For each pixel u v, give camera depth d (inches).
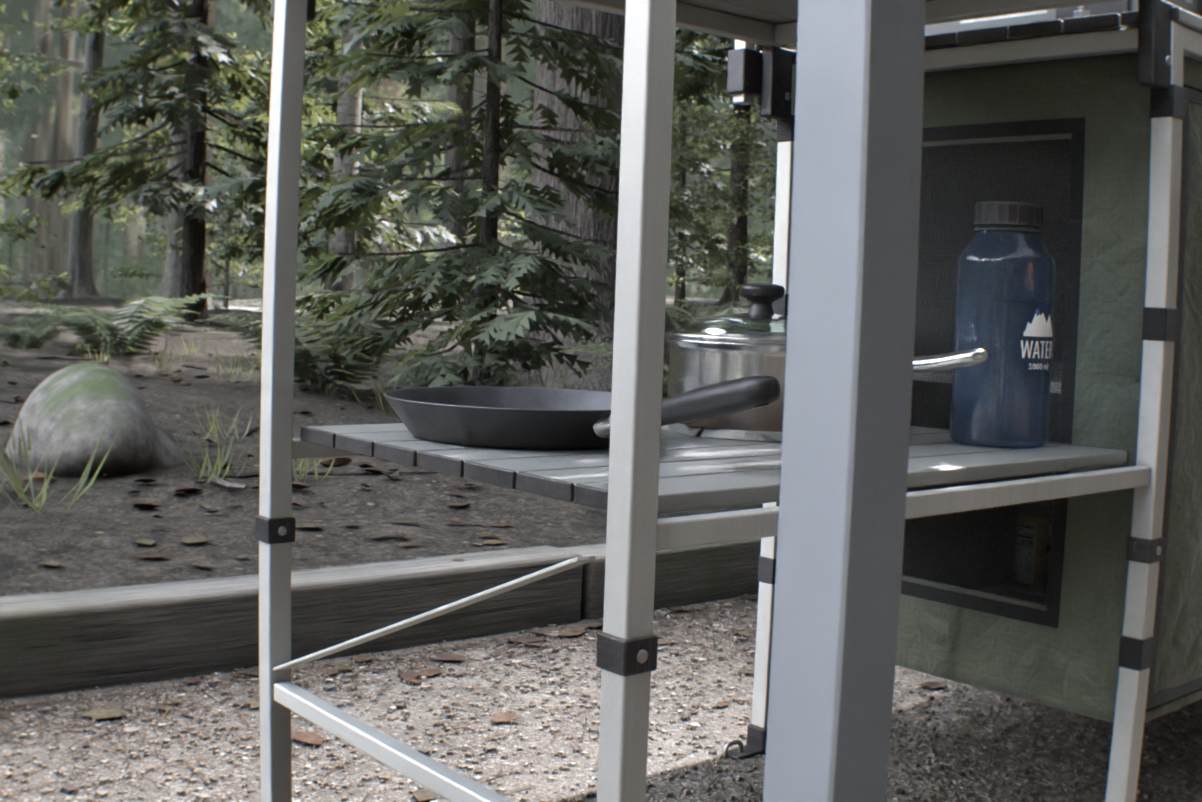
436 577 79.45
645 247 30.76
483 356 193.23
